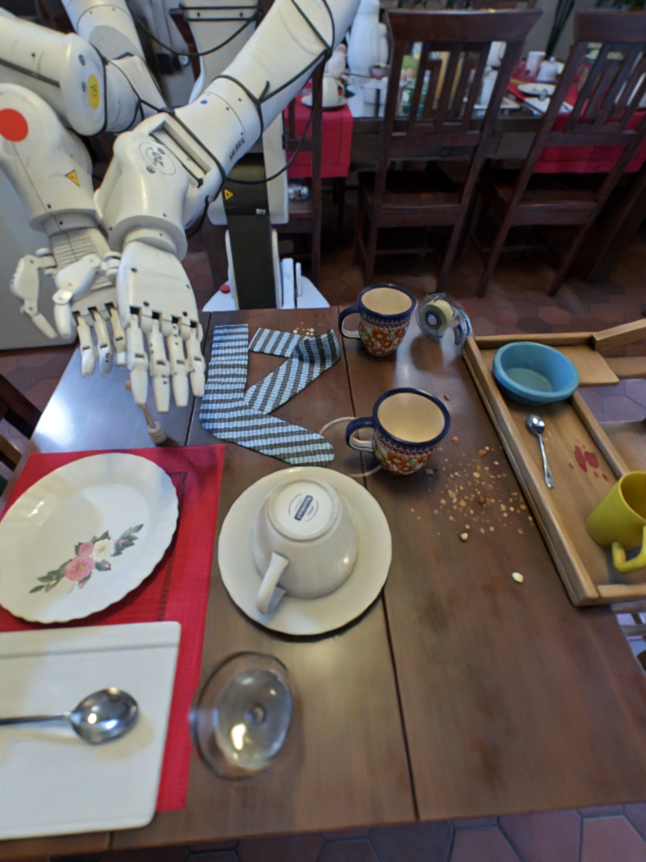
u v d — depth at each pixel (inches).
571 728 13.49
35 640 14.77
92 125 16.99
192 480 19.50
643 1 104.04
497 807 12.24
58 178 15.81
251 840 32.14
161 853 31.65
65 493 18.68
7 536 16.99
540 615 15.77
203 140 18.61
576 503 18.24
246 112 19.73
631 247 95.91
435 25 47.41
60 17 63.41
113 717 13.23
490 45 49.90
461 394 23.52
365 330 24.03
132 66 23.09
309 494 14.90
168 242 16.06
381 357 25.60
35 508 17.97
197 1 26.08
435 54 75.84
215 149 18.91
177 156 18.18
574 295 82.72
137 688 13.83
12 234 55.74
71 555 16.93
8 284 61.17
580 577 15.38
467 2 112.04
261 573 15.82
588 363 24.38
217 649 14.96
